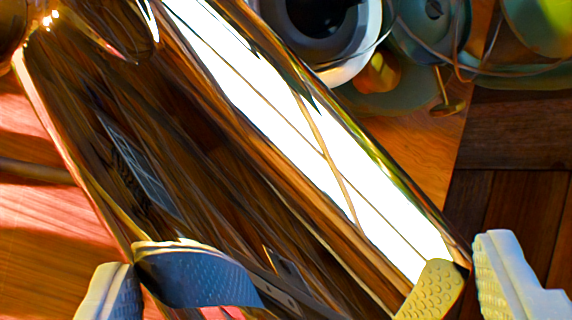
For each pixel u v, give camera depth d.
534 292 0.214
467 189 1.473
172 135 0.240
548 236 1.282
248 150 0.241
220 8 0.255
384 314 0.241
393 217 0.252
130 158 0.244
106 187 0.253
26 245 0.492
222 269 0.242
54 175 0.485
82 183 0.263
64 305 0.503
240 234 0.240
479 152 1.474
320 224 0.241
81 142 0.252
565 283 1.224
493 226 1.389
